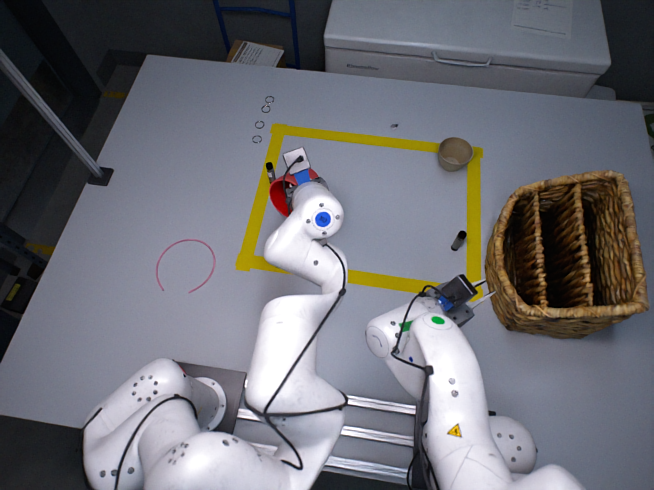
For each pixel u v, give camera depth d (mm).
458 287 728
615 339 1065
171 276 1154
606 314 865
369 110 1400
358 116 1390
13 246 1714
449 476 491
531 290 1014
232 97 1433
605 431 974
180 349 1068
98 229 1220
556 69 1506
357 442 971
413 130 1362
